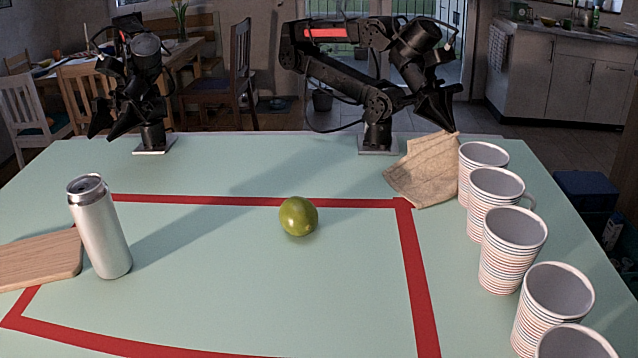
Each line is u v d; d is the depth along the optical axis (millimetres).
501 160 681
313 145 938
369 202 732
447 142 732
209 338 480
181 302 533
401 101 721
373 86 835
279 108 3672
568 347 350
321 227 674
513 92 3082
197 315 513
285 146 938
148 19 3548
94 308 513
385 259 600
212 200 753
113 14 3618
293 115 3547
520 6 2886
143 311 515
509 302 505
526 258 466
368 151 885
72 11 3501
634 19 3077
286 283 565
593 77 2911
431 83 730
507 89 3095
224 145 955
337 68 890
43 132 2256
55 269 559
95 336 469
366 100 865
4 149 2962
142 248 633
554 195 724
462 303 513
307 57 925
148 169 867
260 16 3498
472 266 574
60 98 3806
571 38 2773
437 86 728
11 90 2998
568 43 2799
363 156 884
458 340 461
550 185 756
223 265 599
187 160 896
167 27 3560
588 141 3017
